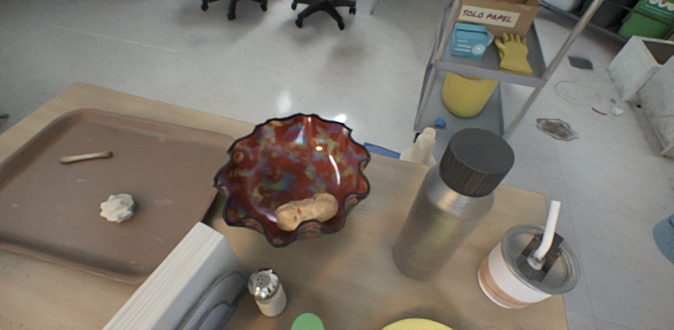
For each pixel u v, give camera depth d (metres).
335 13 2.308
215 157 0.538
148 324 0.256
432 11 2.611
